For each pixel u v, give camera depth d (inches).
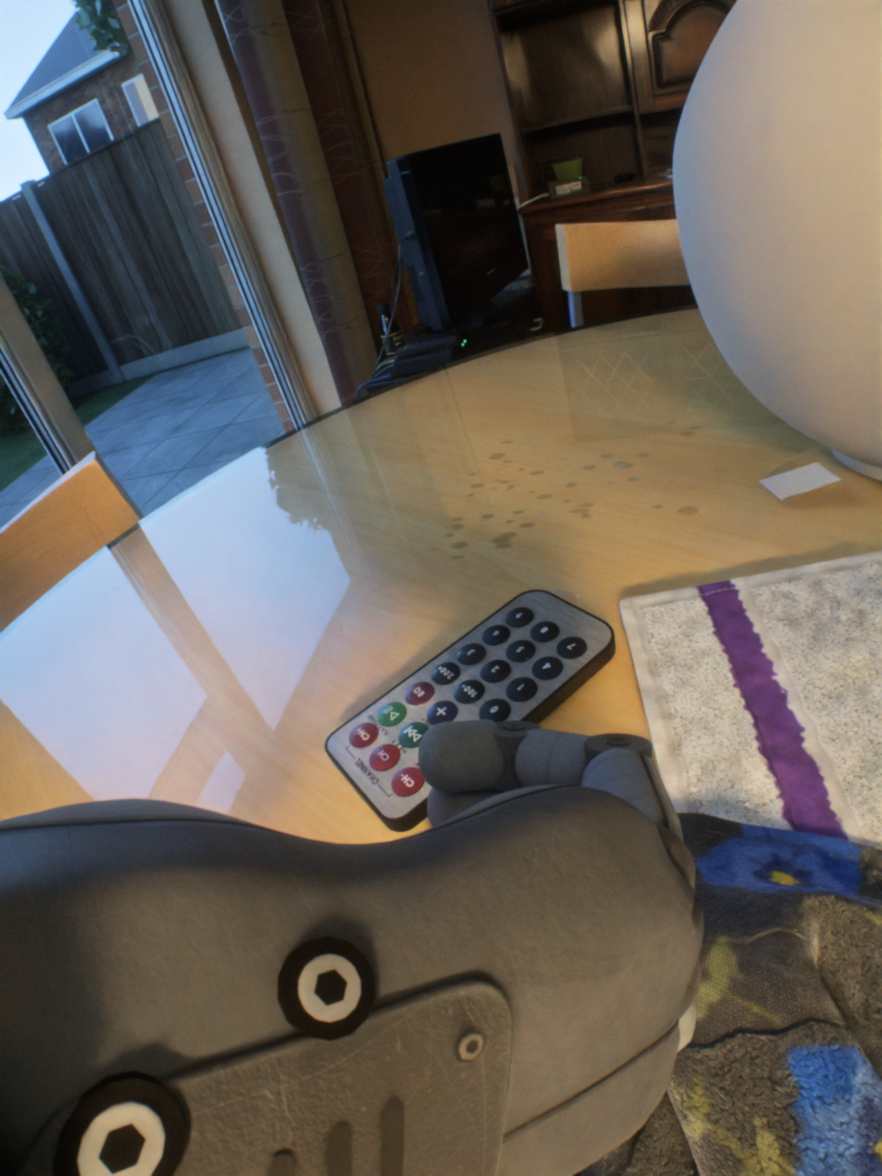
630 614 11.01
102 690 13.84
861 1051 4.22
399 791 8.96
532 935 2.24
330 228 72.14
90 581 18.60
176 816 2.22
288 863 2.11
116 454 134.28
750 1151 3.94
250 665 13.22
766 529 12.49
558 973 2.20
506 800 2.85
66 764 12.07
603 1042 2.37
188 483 105.58
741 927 5.34
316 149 66.89
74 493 22.59
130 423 153.61
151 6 55.73
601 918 2.37
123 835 2.01
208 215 72.30
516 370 23.32
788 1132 3.92
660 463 15.54
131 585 17.60
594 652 10.23
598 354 22.71
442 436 20.07
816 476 12.87
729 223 9.06
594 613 11.87
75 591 18.34
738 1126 4.08
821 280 8.15
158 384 182.87
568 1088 2.28
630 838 2.71
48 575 22.93
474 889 2.30
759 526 12.62
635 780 3.71
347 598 14.28
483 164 68.21
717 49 8.67
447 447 19.31
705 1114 4.29
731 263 9.50
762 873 6.66
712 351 20.58
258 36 57.34
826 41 6.73
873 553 10.53
